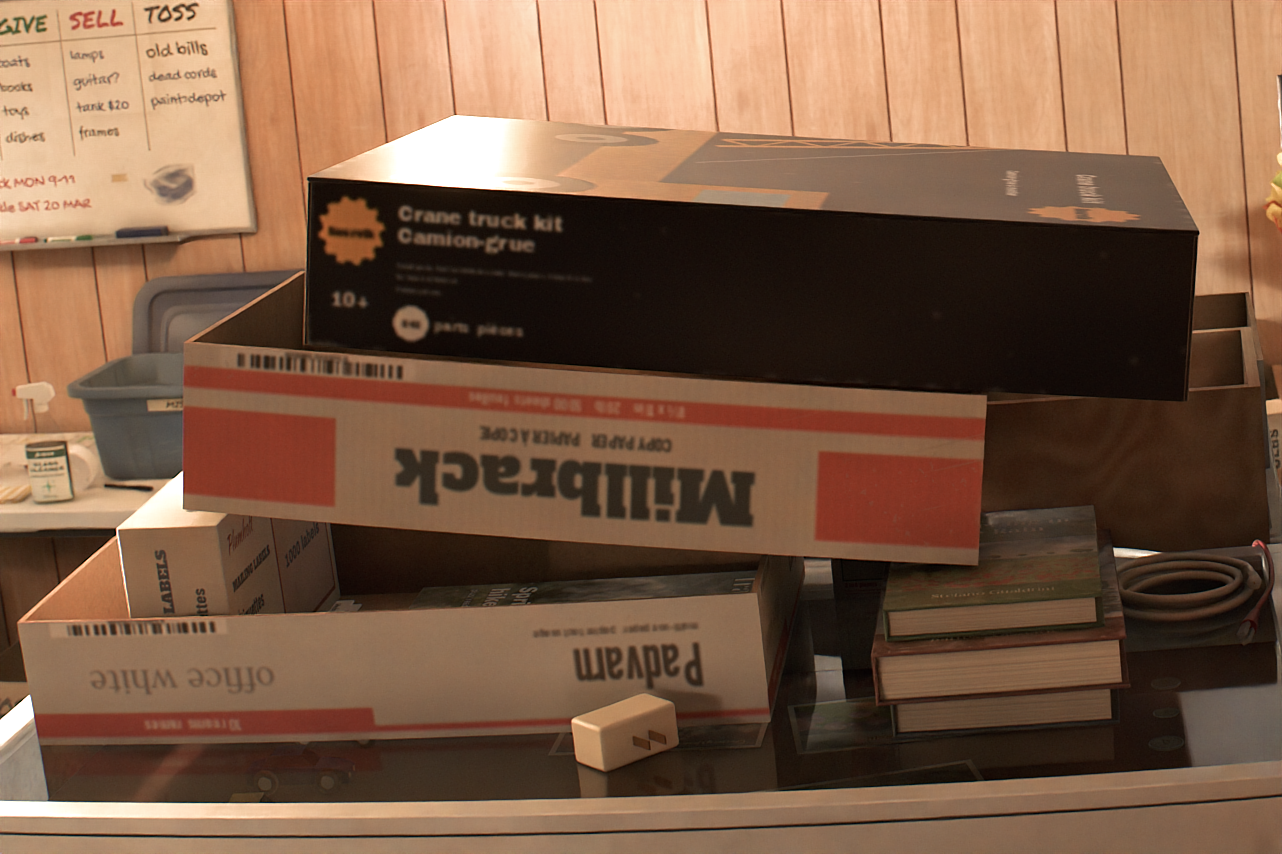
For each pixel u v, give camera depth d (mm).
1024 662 1512
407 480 1577
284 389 1572
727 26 5925
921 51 5906
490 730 1570
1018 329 1592
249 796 1585
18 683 5469
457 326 1591
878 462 1586
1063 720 1529
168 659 1565
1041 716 1529
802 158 1870
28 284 6075
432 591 1809
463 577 1872
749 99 5936
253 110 6004
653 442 1581
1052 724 1526
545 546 1870
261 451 1574
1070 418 1894
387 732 1570
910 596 1547
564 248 1589
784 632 1699
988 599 1530
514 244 1589
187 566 1590
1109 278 1591
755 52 5927
